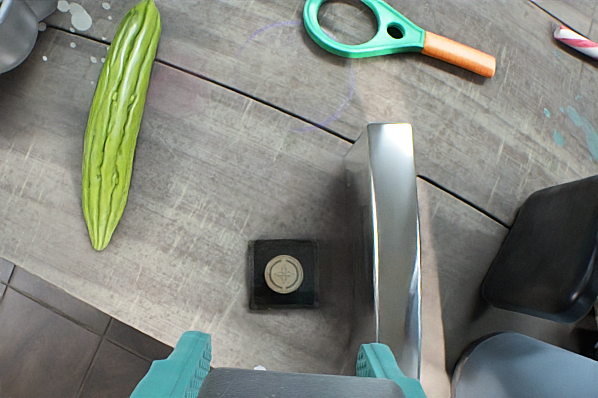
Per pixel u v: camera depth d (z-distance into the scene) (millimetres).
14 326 1200
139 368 1150
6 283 1200
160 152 347
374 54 312
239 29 332
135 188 351
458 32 303
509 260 277
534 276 233
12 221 369
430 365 322
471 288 314
